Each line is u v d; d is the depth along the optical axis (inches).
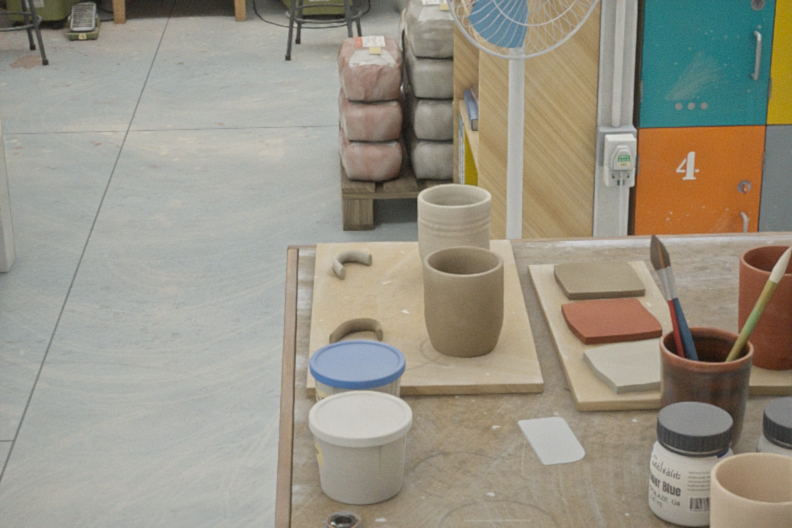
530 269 74.75
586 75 144.17
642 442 60.05
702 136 149.04
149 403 142.20
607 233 149.83
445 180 181.40
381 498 56.13
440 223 71.97
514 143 135.06
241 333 155.84
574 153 146.90
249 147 210.36
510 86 133.48
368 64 175.56
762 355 64.16
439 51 174.86
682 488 53.79
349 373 59.47
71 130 218.28
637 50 148.02
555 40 142.84
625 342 67.17
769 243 78.74
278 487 57.32
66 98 232.86
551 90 144.55
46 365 149.69
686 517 54.15
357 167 179.65
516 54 132.18
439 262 66.92
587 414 62.20
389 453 55.50
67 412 140.78
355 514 54.94
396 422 55.82
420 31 174.23
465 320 64.99
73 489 128.32
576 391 63.00
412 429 61.23
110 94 234.54
